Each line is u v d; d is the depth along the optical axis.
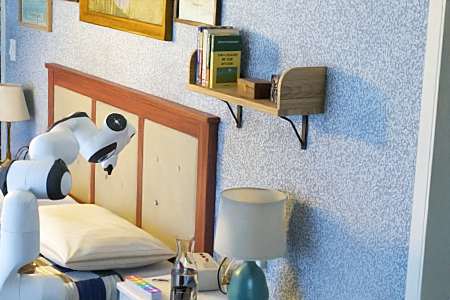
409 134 2.761
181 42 3.833
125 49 4.262
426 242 2.727
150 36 3.971
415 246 2.758
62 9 4.826
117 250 3.651
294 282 3.294
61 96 4.812
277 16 3.267
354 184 2.987
